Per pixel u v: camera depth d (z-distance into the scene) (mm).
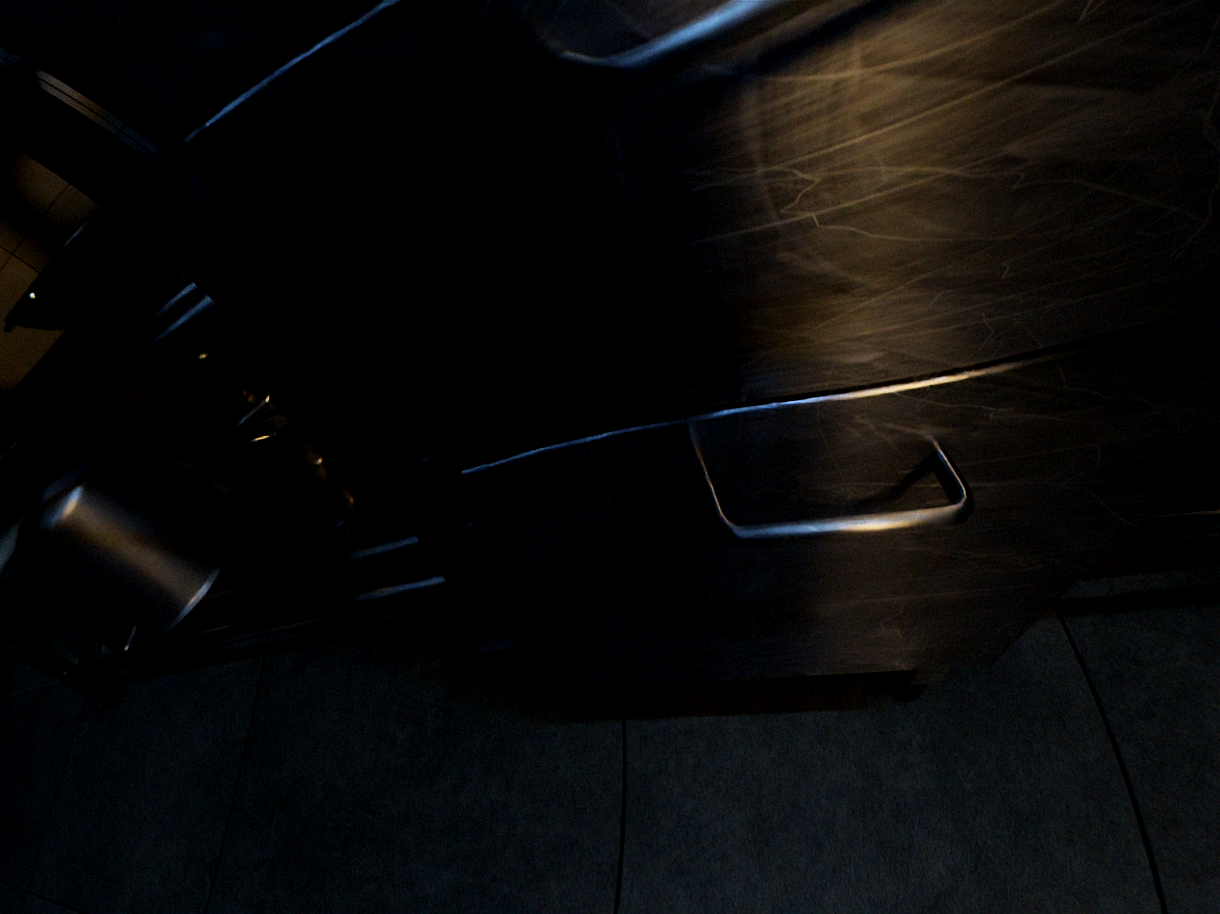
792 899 252
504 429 194
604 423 162
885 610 112
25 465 557
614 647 299
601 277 103
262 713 891
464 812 574
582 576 256
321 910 679
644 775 418
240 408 722
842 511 100
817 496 107
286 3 54
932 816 132
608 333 123
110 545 807
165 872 933
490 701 590
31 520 852
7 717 1737
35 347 873
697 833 356
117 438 748
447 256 130
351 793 708
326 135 100
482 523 276
